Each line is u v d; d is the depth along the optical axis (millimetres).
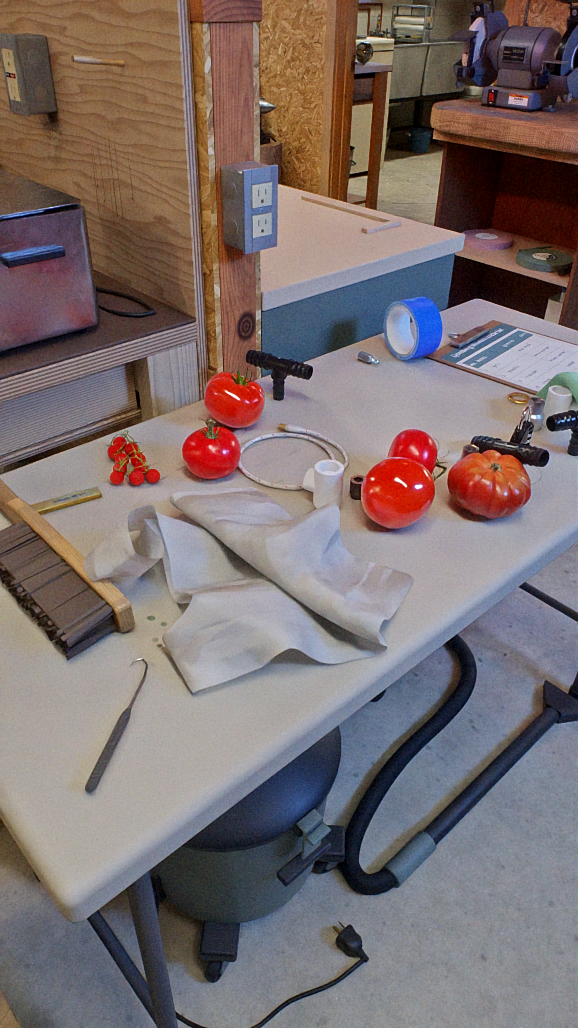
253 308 1144
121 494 901
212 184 996
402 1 6304
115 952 972
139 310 1129
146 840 543
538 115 2465
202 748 605
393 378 1176
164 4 894
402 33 6020
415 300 1191
